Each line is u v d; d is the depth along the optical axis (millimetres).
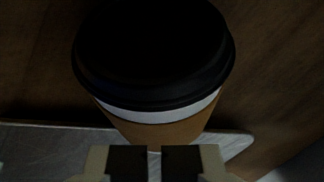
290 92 310
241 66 262
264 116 337
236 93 292
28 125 235
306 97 325
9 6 176
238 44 241
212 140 312
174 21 167
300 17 230
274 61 266
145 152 105
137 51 160
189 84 152
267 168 466
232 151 343
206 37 161
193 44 160
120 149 106
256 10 217
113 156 102
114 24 169
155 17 169
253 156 417
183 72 151
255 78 280
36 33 195
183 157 102
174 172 96
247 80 280
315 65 283
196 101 160
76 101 255
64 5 184
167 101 156
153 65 156
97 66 156
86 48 161
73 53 169
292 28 238
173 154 103
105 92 158
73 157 285
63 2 182
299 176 453
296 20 232
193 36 162
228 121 329
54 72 225
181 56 157
